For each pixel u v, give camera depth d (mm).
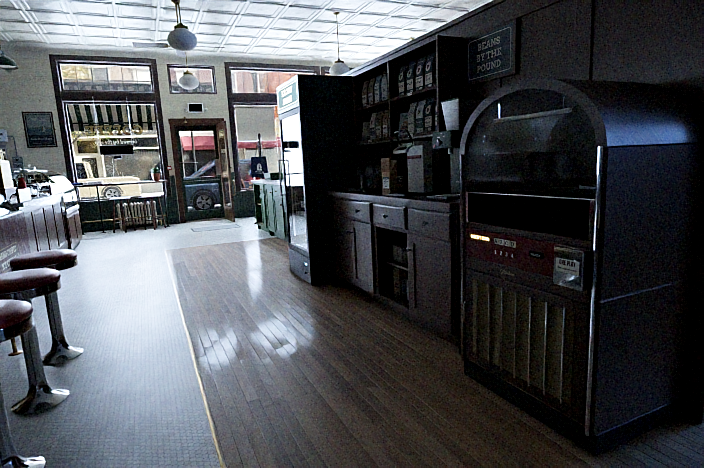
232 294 4101
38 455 1844
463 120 2561
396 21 7986
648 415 1803
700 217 1773
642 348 1721
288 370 2529
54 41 8146
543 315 1811
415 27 8417
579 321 1659
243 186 12088
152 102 9316
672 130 1628
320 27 8088
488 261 2081
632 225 1592
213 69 9696
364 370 2484
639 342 1707
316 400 2193
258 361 2664
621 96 1601
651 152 1582
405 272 3364
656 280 1699
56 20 7048
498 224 1993
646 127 1566
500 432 1868
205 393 2314
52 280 2185
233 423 2029
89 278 5005
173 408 2181
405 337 2917
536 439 1811
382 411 2069
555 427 1849
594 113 1508
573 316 1678
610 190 1517
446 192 2994
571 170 2175
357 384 2332
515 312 1942
